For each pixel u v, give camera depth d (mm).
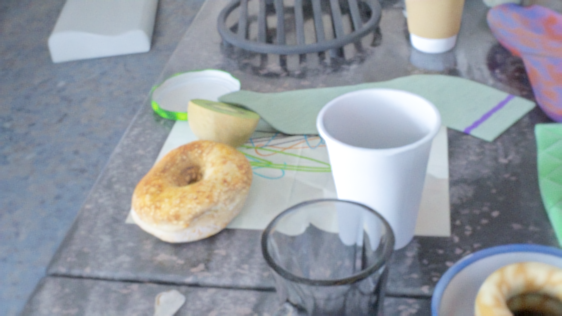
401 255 513
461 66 732
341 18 807
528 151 603
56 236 2010
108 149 2355
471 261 434
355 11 817
